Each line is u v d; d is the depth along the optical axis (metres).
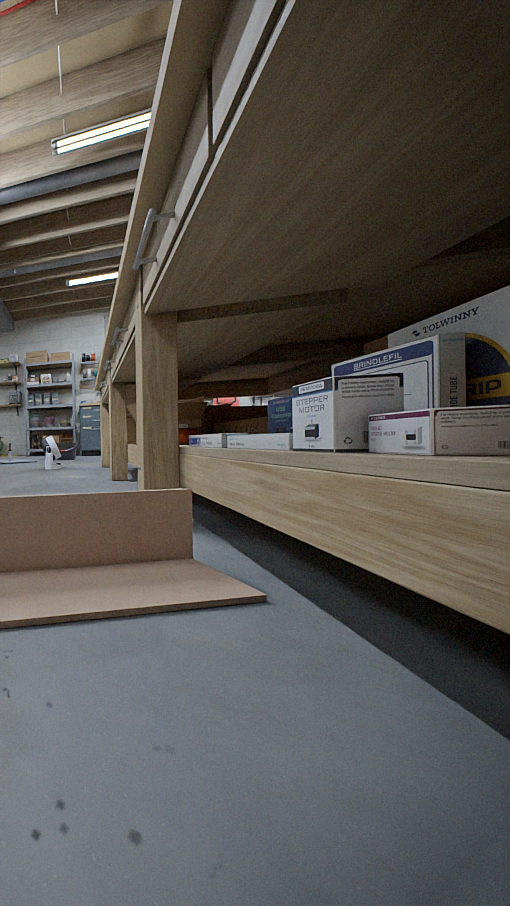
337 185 0.393
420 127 0.321
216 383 2.371
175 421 0.766
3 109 2.182
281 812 0.176
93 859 0.158
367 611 0.377
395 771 0.197
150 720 0.236
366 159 0.357
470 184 0.396
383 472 0.246
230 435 0.582
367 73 0.272
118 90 1.955
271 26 0.254
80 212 3.196
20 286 4.630
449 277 0.881
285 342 1.447
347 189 0.400
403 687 0.262
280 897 0.144
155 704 0.250
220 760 0.206
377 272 0.604
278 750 0.211
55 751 0.214
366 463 0.261
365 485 0.261
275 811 0.177
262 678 0.275
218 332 0.923
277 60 0.262
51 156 2.483
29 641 0.333
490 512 0.181
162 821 0.173
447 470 0.203
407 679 0.271
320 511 0.312
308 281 0.633
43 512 0.497
